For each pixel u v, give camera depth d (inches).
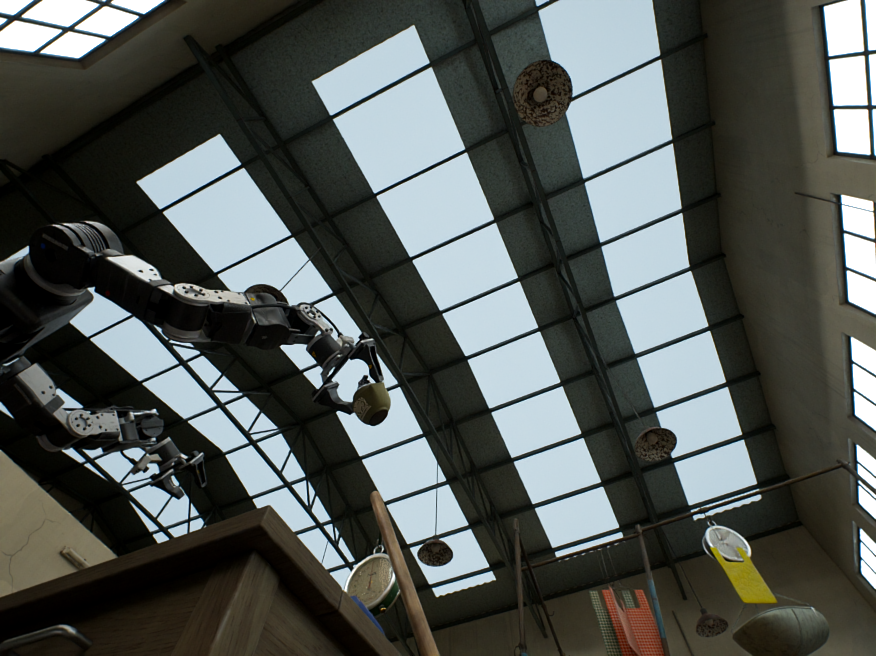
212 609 15.79
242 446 380.28
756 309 293.66
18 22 129.33
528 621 384.58
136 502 328.69
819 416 268.02
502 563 390.42
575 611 374.76
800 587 318.45
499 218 278.31
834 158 180.11
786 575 328.83
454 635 402.07
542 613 385.27
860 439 235.96
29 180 244.21
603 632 99.53
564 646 355.29
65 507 402.03
